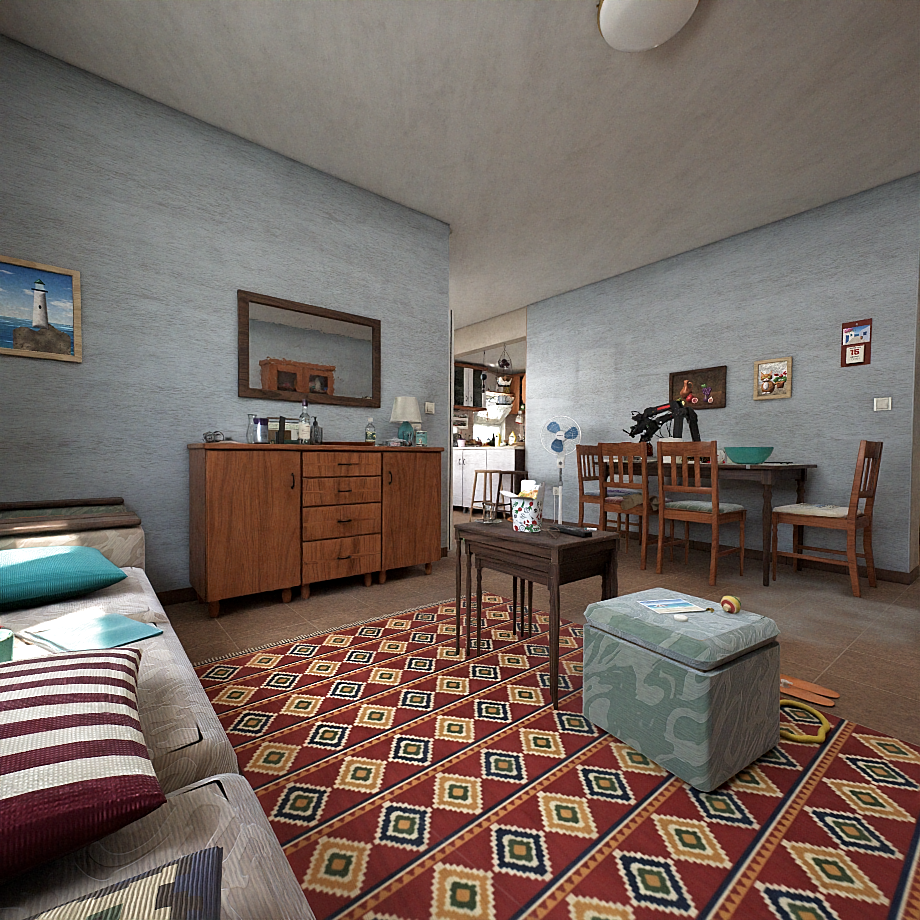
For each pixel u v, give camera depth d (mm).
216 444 2159
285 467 2375
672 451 3027
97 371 2227
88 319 2204
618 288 4501
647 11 1772
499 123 2472
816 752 1265
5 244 2030
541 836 973
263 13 1888
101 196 2229
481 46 2018
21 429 2069
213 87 2264
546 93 2271
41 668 573
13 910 380
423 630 2076
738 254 3686
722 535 3784
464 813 1031
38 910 379
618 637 1288
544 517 5241
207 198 2506
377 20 1907
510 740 1290
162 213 2380
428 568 3036
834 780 1160
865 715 1460
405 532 2846
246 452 2256
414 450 2860
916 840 991
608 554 1664
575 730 1340
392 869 896
